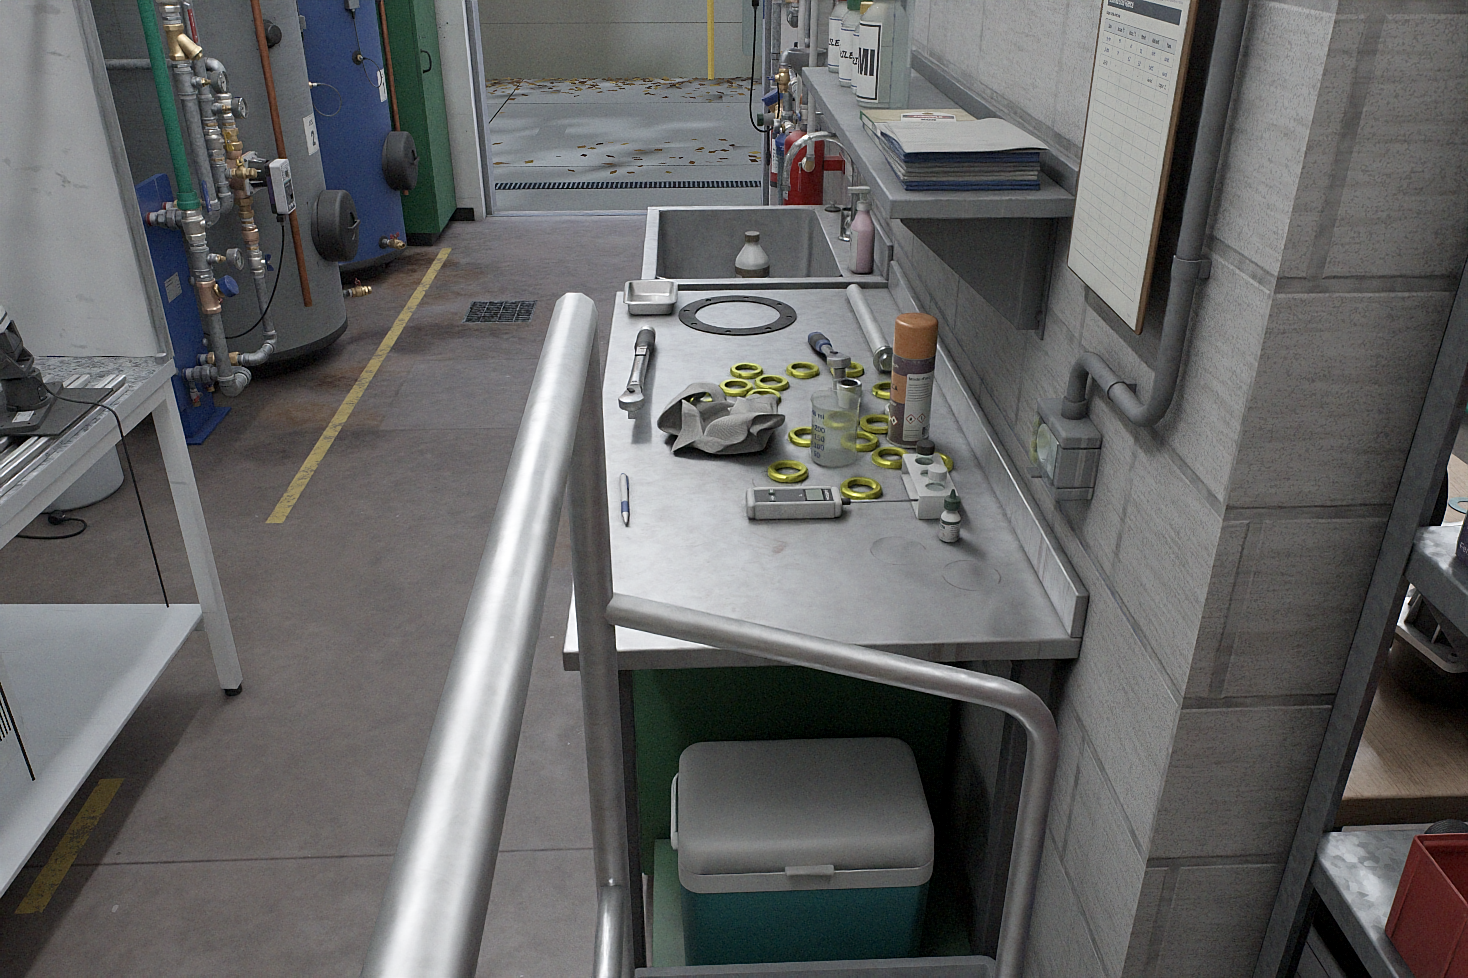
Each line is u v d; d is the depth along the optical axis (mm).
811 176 3250
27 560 3225
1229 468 970
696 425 1775
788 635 839
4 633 2510
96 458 2086
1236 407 956
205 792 2405
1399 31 807
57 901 2147
